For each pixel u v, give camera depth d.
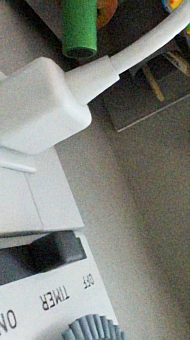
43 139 0.105
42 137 0.103
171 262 0.467
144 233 0.461
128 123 0.508
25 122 0.092
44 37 0.448
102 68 0.095
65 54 0.195
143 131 0.509
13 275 0.084
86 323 0.092
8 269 0.084
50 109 0.090
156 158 0.496
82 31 0.183
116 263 0.297
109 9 0.326
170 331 0.356
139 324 0.279
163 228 0.478
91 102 0.547
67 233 0.100
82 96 0.098
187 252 0.462
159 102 0.485
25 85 0.092
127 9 0.398
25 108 0.091
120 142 0.519
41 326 0.086
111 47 0.481
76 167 0.318
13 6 0.375
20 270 0.088
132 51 0.093
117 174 0.476
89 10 0.185
